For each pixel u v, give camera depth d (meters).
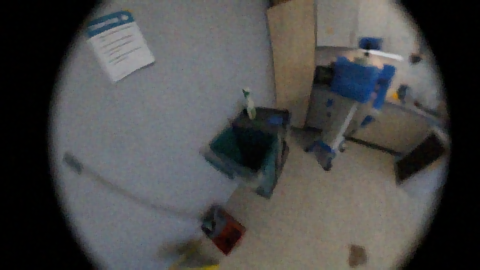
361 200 0.626
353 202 0.660
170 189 0.482
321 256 0.433
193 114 0.528
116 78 0.159
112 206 0.176
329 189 0.882
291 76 1.162
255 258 0.577
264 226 0.811
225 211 0.979
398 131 0.519
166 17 0.197
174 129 0.452
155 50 0.244
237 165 0.467
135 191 0.295
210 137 0.688
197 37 0.367
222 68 0.590
